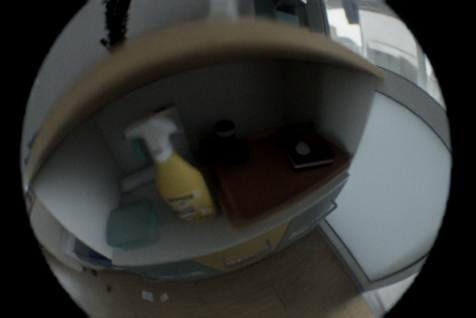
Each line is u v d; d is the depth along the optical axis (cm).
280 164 34.5
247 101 49.2
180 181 20.9
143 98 34.7
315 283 41.3
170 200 22.6
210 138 52.7
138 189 39.8
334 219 55.7
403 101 12.5
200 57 9.2
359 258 35.1
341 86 26.4
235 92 45.6
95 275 31.1
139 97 33.9
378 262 21.8
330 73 27.7
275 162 35.4
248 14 29.5
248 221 24.1
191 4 21.8
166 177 20.2
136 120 37.5
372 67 10.6
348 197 45.1
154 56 5.0
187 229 28.0
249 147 42.2
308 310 28.9
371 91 18.0
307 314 26.9
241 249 29.6
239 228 23.3
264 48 8.1
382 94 19.6
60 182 10.7
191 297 43.3
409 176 15.2
